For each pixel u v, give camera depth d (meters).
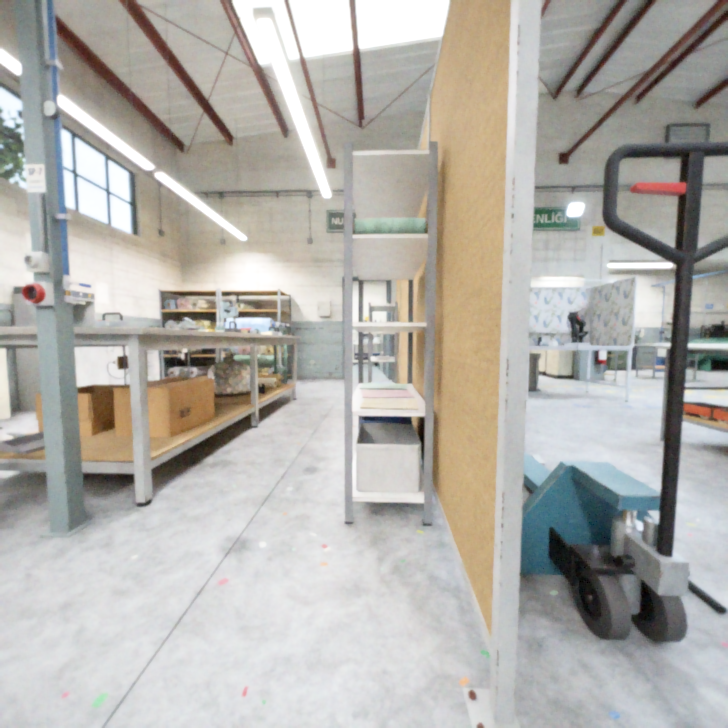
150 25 4.197
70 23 4.071
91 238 4.671
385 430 1.836
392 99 5.977
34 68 1.225
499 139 0.706
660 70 5.626
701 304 9.264
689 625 0.928
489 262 0.767
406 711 0.711
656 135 6.227
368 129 6.432
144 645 0.862
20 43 1.220
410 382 2.300
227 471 2.007
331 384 5.993
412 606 0.991
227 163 6.589
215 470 2.022
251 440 2.630
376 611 0.973
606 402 4.303
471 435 0.908
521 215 0.609
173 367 6.545
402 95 5.906
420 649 0.853
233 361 3.517
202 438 2.103
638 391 5.255
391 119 6.402
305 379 6.750
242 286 6.753
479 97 0.852
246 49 4.534
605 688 0.759
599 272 6.443
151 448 1.767
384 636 0.891
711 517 1.497
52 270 1.280
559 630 0.910
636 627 0.917
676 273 0.736
